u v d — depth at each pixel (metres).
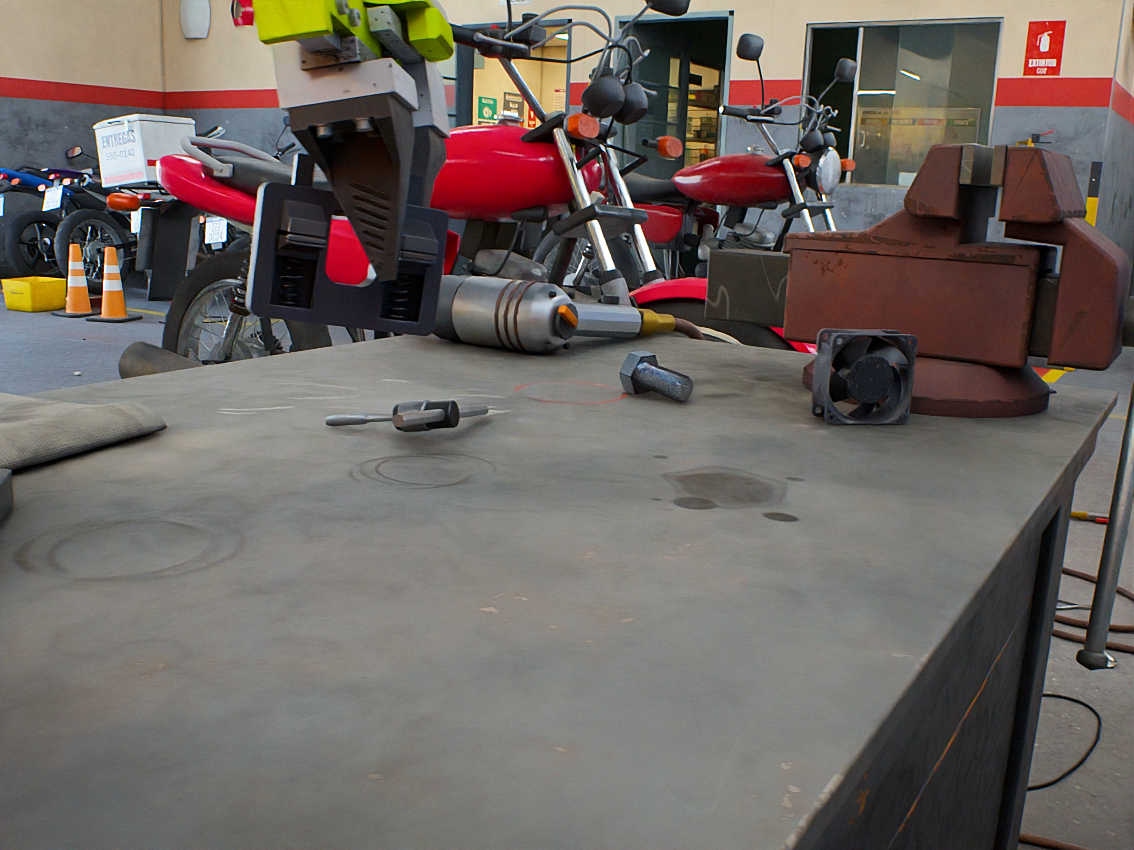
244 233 8.215
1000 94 6.160
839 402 0.773
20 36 8.754
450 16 8.120
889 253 0.774
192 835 0.244
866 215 6.703
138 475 0.527
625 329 1.009
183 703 0.305
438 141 0.441
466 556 0.433
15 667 0.322
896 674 0.341
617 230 2.307
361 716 0.302
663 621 0.376
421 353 0.915
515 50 2.073
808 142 3.922
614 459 0.592
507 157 2.189
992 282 0.739
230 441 0.599
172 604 0.374
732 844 0.249
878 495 0.541
